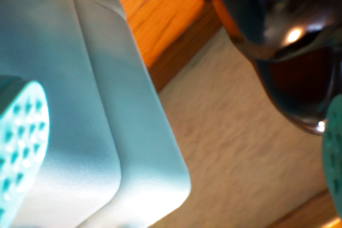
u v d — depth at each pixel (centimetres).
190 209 36.4
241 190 32.6
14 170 6.0
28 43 13.4
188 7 31.5
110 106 14.9
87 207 12.8
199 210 35.6
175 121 39.8
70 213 12.7
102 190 12.5
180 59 36.5
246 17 13.6
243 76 34.4
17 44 12.9
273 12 12.7
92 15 18.3
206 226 34.7
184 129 38.7
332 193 6.3
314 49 13.3
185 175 15.8
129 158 13.7
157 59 35.4
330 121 6.7
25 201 11.0
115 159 13.2
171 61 36.3
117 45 18.3
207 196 35.2
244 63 34.6
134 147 14.3
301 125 13.6
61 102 12.8
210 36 35.2
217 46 37.2
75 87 13.9
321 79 13.0
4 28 12.9
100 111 14.3
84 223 14.2
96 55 16.5
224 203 33.7
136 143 14.5
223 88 35.9
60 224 13.2
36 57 13.3
